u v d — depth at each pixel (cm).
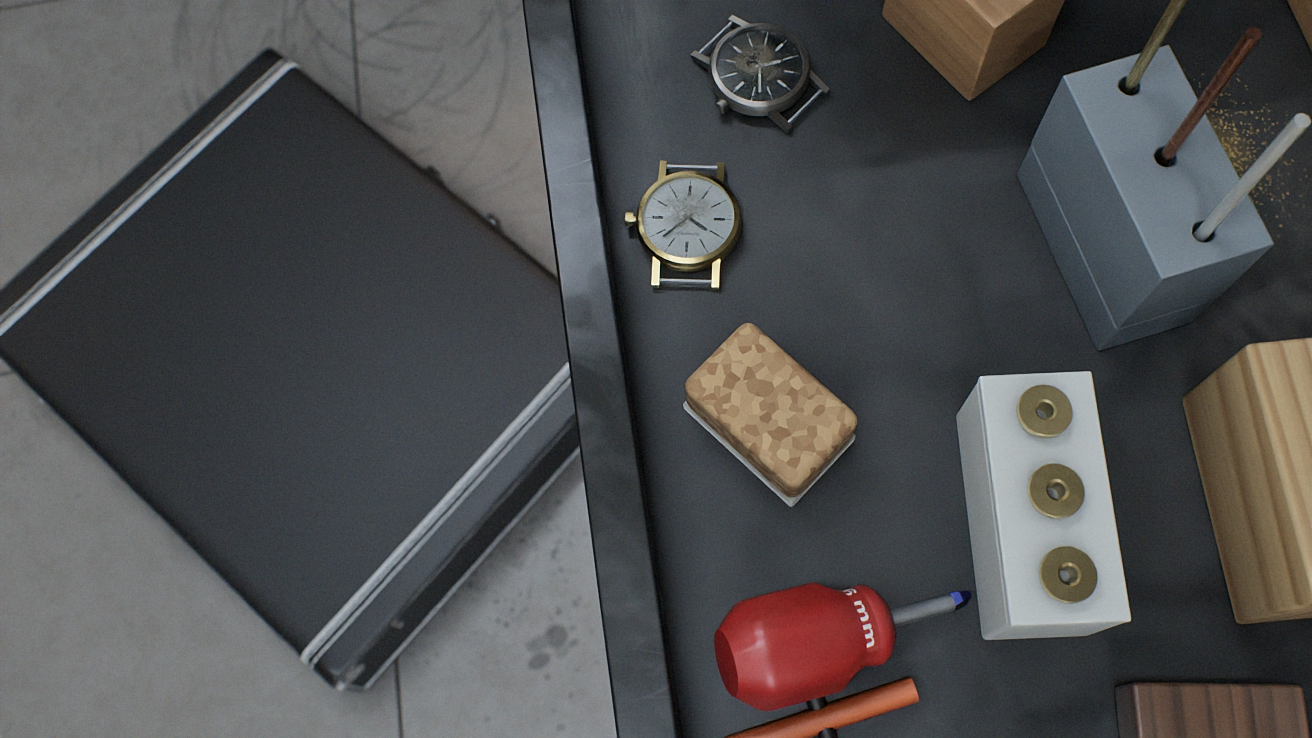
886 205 40.1
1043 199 38.6
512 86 161.7
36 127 162.4
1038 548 32.0
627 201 40.6
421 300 138.2
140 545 141.6
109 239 142.6
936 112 41.3
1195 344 38.0
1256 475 32.6
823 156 40.9
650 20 43.1
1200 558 35.7
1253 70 41.4
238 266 140.7
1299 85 41.1
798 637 31.9
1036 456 32.9
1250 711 32.4
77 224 143.5
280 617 126.2
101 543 141.9
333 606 126.4
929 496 36.6
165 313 139.0
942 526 36.3
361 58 164.2
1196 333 38.1
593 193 37.7
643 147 41.3
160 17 167.9
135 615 138.7
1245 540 33.7
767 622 32.0
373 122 160.5
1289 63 41.4
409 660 135.7
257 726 133.9
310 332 137.4
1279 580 31.9
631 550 33.7
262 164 145.4
